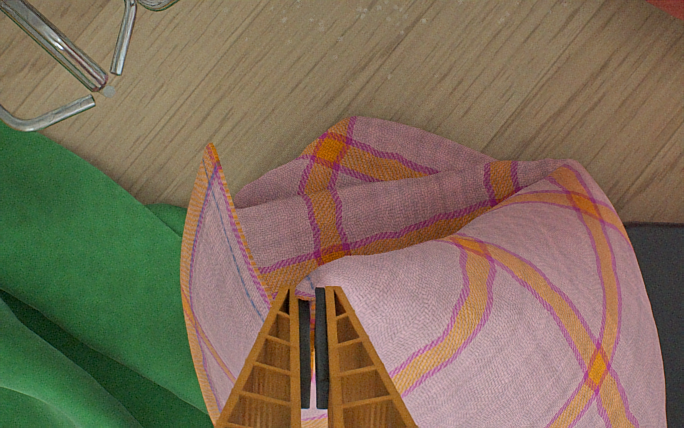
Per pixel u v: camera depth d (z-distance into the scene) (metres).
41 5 0.494
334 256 0.440
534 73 0.467
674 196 0.454
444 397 0.311
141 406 0.461
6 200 0.470
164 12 0.488
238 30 0.483
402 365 0.294
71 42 0.340
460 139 0.466
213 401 0.357
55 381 0.437
